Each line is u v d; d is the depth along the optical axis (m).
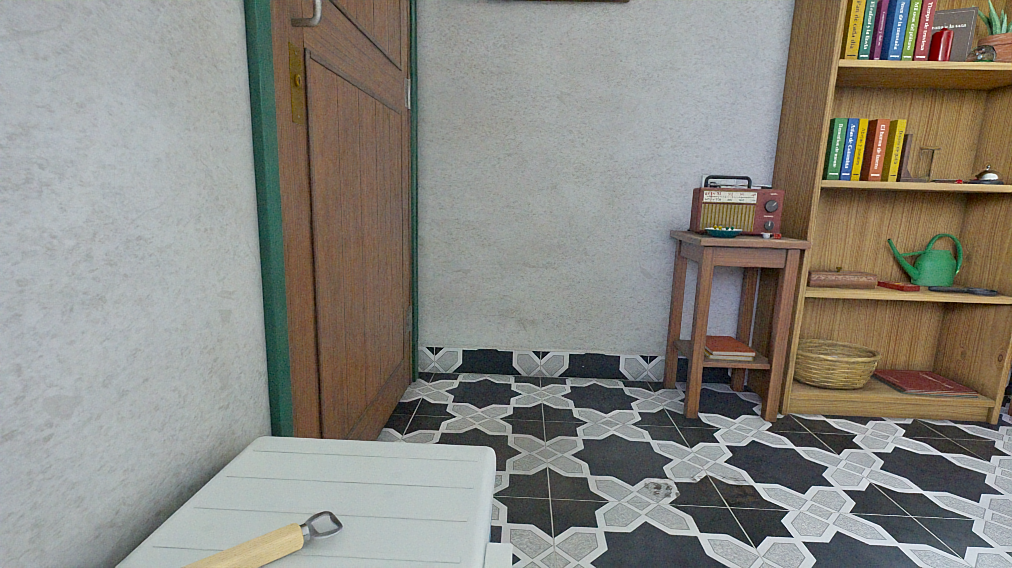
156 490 0.556
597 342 1.931
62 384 0.437
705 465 1.342
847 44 1.485
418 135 1.812
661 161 1.796
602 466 1.323
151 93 0.528
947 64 1.450
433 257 1.894
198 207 0.610
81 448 0.458
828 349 1.850
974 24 1.533
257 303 0.755
